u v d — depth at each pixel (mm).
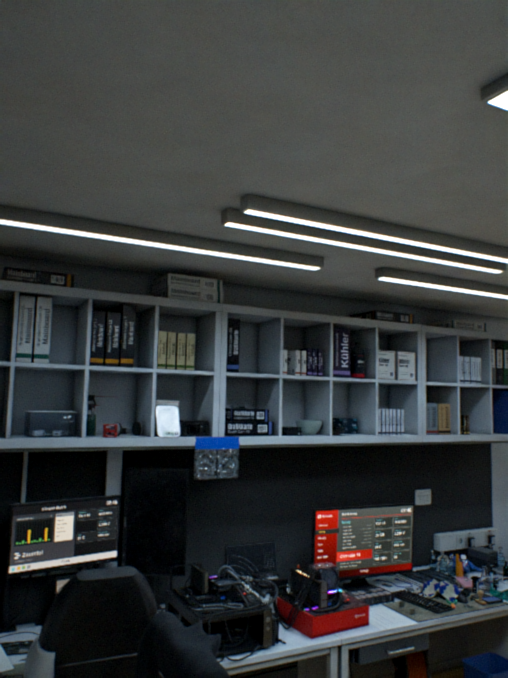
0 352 2919
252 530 3482
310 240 2571
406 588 3564
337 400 3847
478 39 1139
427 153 1658
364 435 3585
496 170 1766
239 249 2644
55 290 2782
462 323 4045
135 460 3189
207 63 1240
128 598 1965
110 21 1109
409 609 3116
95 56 1224
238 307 3230
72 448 2782
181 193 2023
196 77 1295
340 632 2855
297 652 2660
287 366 3464
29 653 1935
